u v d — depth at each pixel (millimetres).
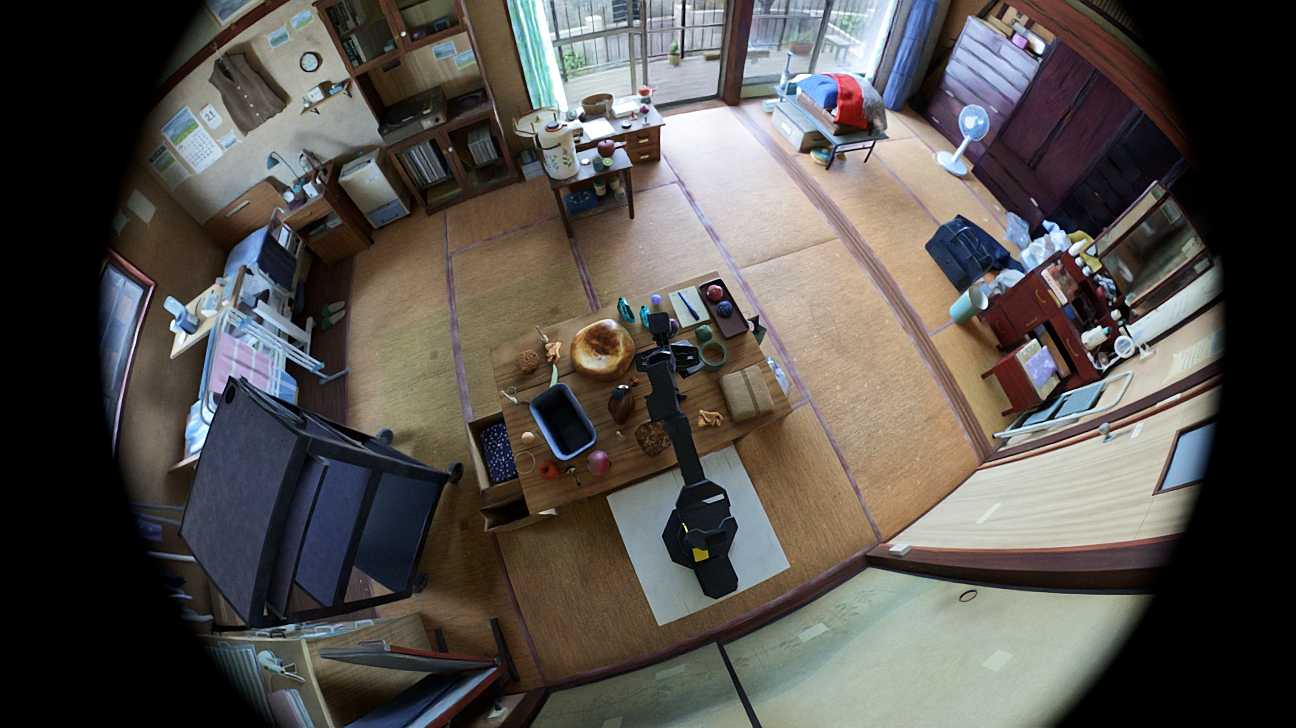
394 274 2295
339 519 981
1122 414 838
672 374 763
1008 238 2507
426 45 1592
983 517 1112
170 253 1322
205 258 1698
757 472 1731
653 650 1339
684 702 885
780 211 2520
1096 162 1640
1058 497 814
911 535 1430
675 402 725
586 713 950
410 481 1496
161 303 1216
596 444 1125
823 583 1463
